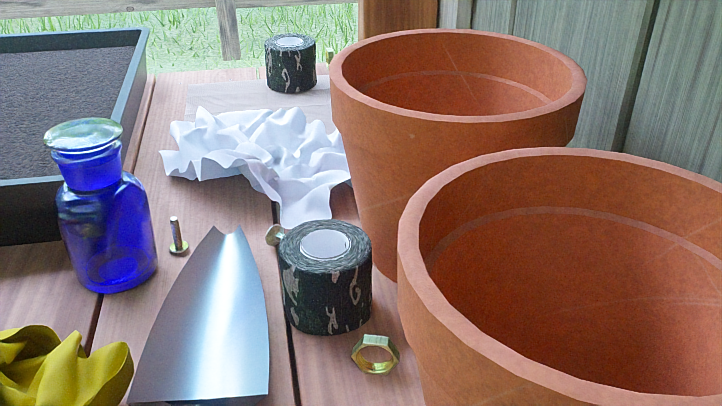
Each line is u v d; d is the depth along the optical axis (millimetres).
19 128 543
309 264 371
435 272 280
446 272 291
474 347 194
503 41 446
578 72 385
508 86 453
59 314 409
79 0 3197
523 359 189
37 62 673
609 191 303
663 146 387
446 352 207
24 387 346
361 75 440
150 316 407
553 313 332
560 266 321
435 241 284
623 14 415
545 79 428
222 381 355
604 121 450
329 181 519
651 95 394
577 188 307
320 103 689
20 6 3162
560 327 334
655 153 396
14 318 405
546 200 312
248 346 366
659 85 385
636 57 408
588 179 304
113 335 393
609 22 432
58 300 420
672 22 368
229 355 368
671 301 296
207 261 426
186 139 573
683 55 361
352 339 390
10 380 335
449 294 297
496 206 307
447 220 288
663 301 299
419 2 724
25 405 317
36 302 418
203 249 429
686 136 366
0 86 616
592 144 469
